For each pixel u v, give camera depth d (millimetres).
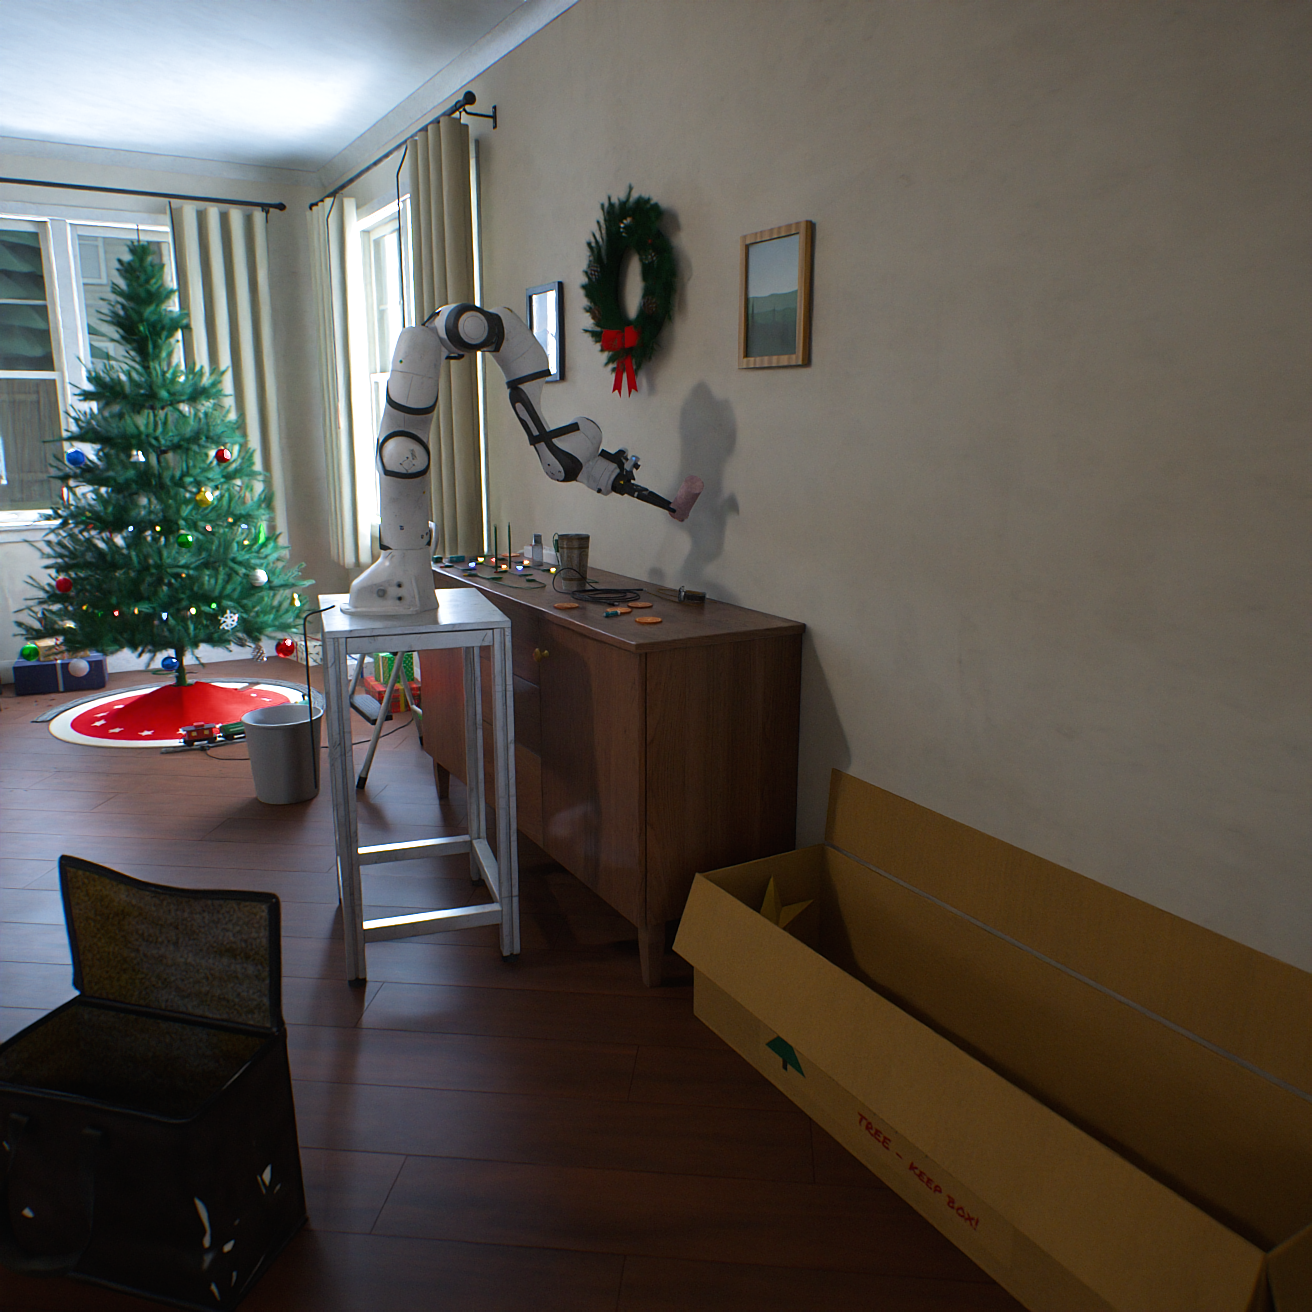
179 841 3198
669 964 2486
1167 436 1585
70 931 1699
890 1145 1753
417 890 2871
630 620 2407
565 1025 2236
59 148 4769
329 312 4995
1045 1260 1487
